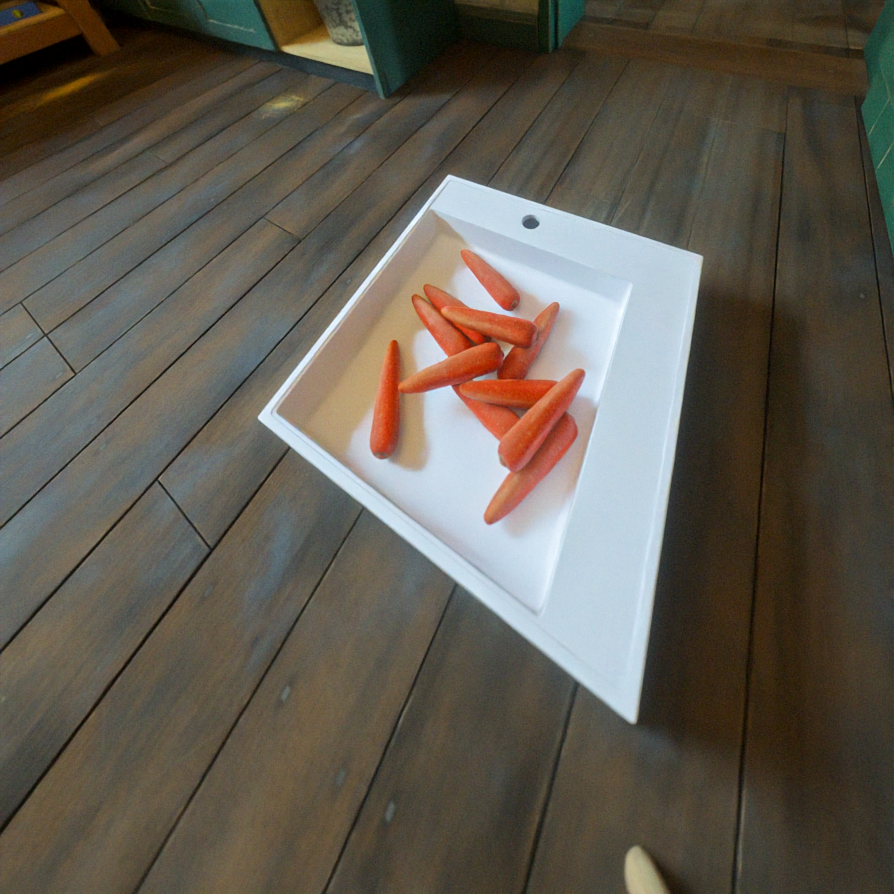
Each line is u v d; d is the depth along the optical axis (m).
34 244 1.039
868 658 0.436
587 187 0.988
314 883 0.375
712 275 0.784
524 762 0.411
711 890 0.355
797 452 0.571
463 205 0.838
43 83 1.783
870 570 0.482
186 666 0.482
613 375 0.569
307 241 0.953
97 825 0.409
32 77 1.846
